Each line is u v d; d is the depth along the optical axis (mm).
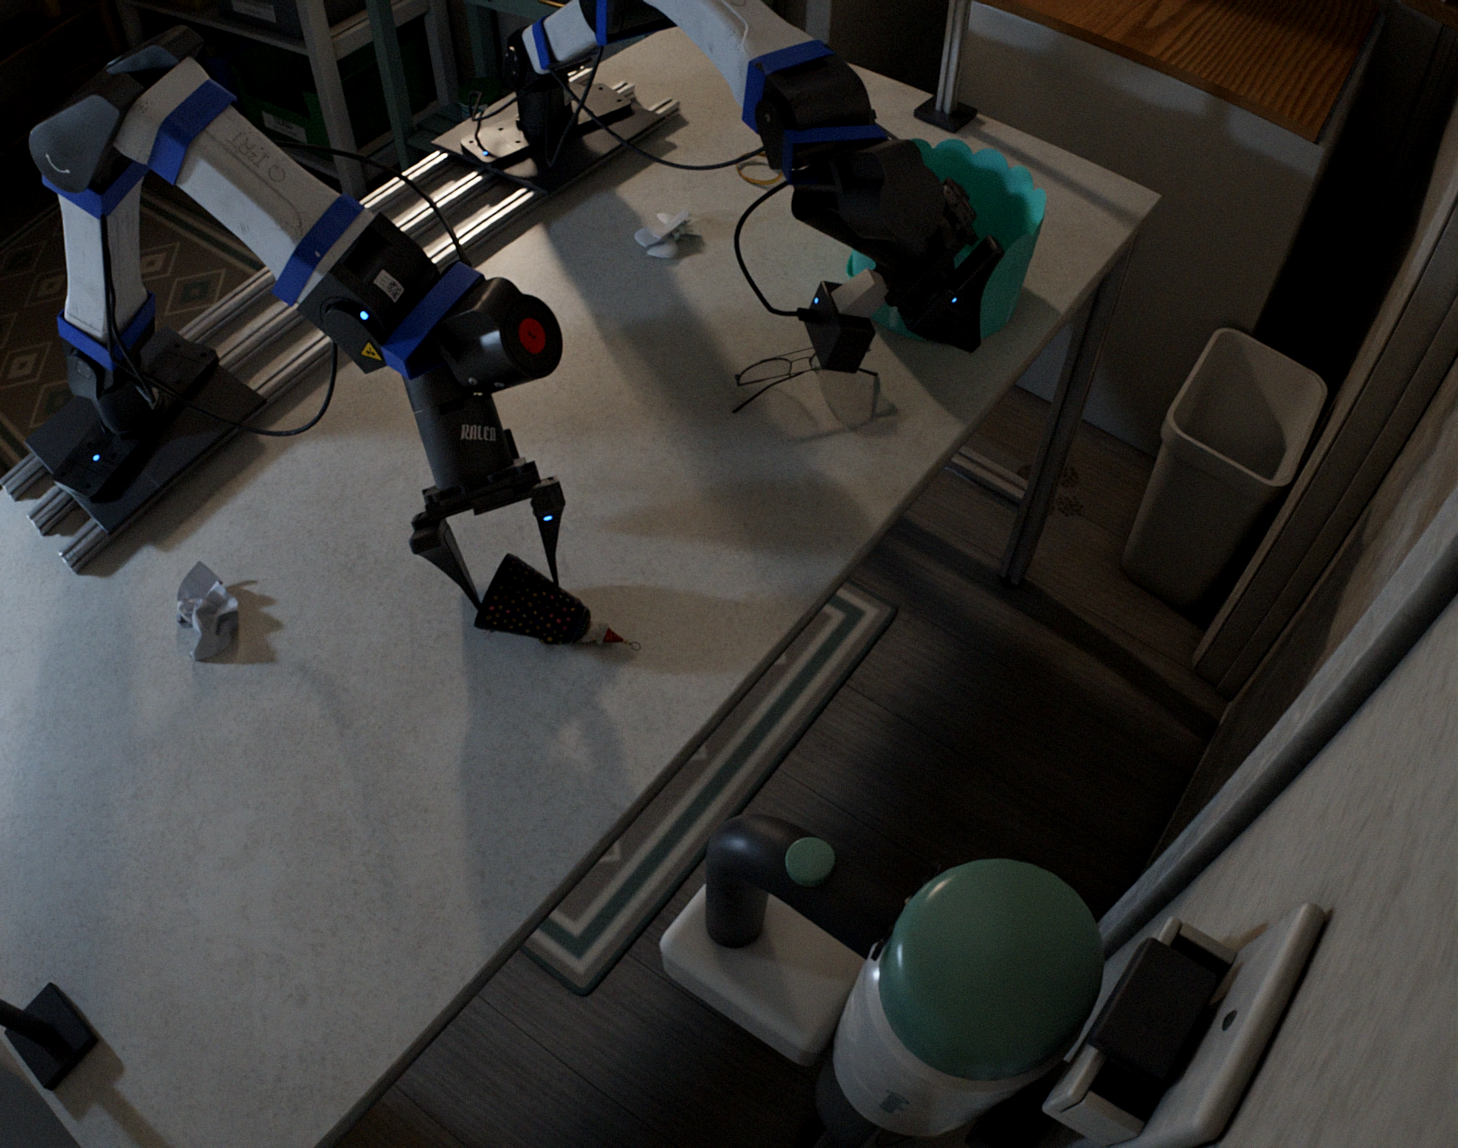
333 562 894
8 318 2302
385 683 829
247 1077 650
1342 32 1585
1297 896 373
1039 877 405
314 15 2062
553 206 1169
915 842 1590
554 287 1088
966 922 393
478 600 828
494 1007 1444
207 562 895
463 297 698
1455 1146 150
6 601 870
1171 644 1781
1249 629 1599
